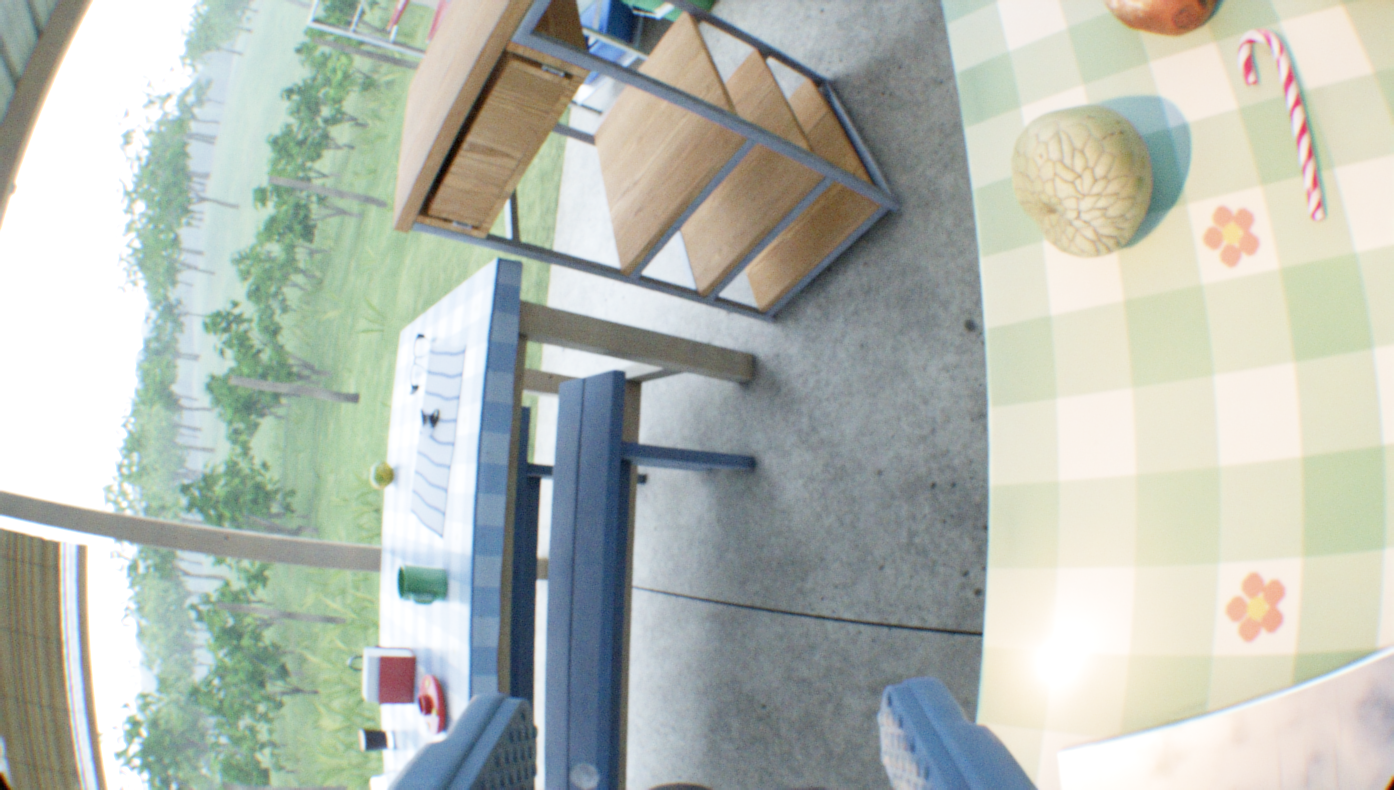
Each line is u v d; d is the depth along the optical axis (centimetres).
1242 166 35.1
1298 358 31.4
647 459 165.9
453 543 137.7
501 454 135.4
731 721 171.1
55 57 149.6
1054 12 48.1
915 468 141.6
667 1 146.7
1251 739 27.8
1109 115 37.4
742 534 180.2
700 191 137.8
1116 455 41.5
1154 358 40.1
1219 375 36.0
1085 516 42.7
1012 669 44.6
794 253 171.3
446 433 149.8
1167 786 31.4
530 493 206.0
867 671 141.2
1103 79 44.4
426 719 135.9
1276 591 30.3
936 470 137.3
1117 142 36.4
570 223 292.7
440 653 138.5
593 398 162.1
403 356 194.7
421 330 181.6
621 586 164.7
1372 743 20.8
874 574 145.1
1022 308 49.2
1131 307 41.9
